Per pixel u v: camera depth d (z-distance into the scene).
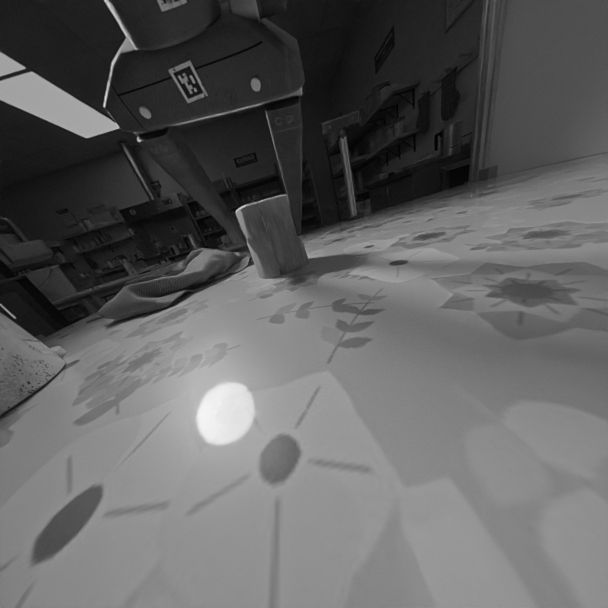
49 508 0.067
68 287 1.742
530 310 0.087
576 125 0.503
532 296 0.095
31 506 0.069
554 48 0.500
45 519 0.064
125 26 0.091
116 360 0.165
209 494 0.057
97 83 2.160
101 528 0.057
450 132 1.393
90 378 0.148
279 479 0.056
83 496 0.067
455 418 0.057
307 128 3.711
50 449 0.092
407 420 0.061
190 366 0.124
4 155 2.773
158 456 0.073
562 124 0.525
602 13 0.424
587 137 0.492
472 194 0.459
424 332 0.093
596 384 0.055
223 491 0.057
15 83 1.899
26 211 3.663
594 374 0.058
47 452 0.091
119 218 3.784
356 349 0.096
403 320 0.106
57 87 2.054
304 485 0.053
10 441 0.106
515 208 0.245
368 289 0.153
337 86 3.214
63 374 0.169
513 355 0.070
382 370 0.080
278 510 0.050
